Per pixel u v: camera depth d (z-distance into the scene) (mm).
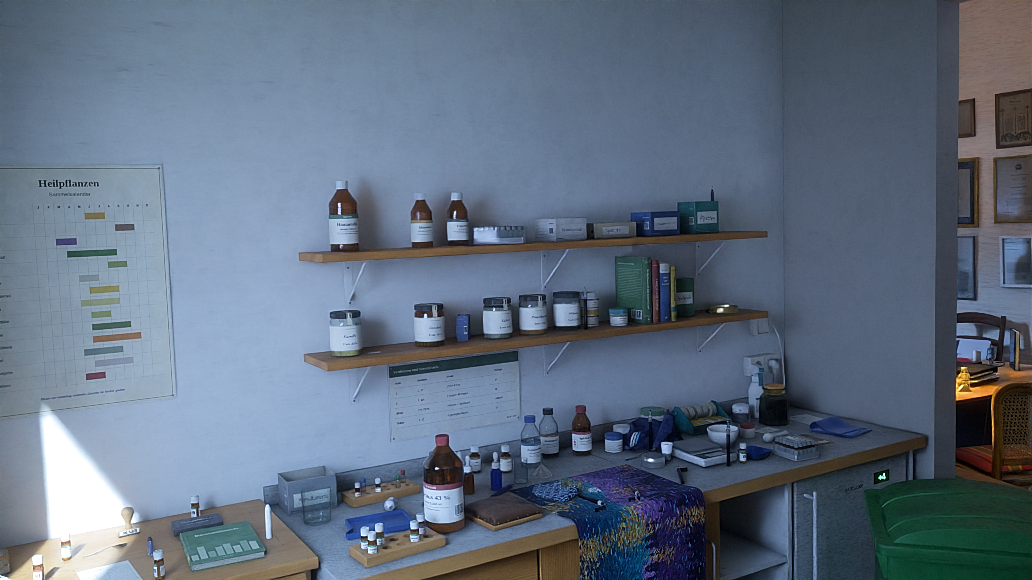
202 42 2230
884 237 2974
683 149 3074
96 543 2064
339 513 2280
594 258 2899
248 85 2295
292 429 2402
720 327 3055
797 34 3232
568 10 2797
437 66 2571
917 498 2522
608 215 2920
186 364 2250
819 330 3235
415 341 2580
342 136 2433
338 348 2324
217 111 2258
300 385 2408
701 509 2347
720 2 3128
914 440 2833
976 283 6012
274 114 2333
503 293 2726
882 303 2998
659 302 2844
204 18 2230
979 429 4965
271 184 2339
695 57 3081
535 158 2761
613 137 2914
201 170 2245
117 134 2140
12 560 1974
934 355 2844
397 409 2556
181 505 2262
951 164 2837
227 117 2271
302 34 2361
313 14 2374
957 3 2810
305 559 1929
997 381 4437
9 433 2053
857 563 2782
